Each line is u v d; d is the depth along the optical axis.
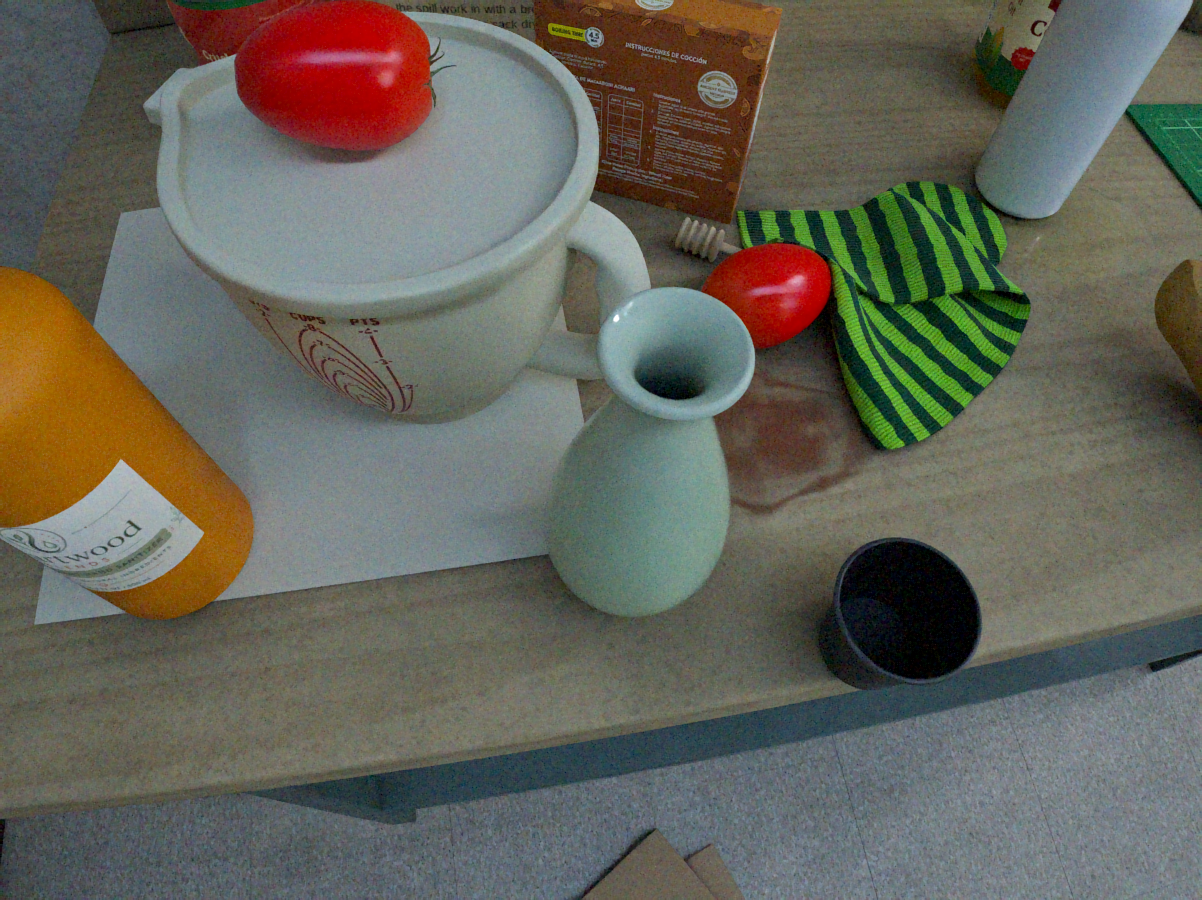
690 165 0.454
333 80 0.259
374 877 1.063
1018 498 0.388
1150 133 0.546
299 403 0.408
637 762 0.946
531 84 0.331
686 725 0.969
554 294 0.327
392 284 0.260
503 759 0.944
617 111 0.438
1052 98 0.418
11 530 0.250
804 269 0.397
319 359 0.302
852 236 0.473
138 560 0.294
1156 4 0.352
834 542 0.374
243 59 0.258
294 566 0.361
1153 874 1.068
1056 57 0.404
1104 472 0.397
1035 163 0.451
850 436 0.405
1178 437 0.410
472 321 0.290
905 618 0.348
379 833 1.094
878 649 0.343
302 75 0.256
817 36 0.596
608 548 0.275
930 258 0.440
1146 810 1.116
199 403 0.407
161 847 1.070
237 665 0.338
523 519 0.376
